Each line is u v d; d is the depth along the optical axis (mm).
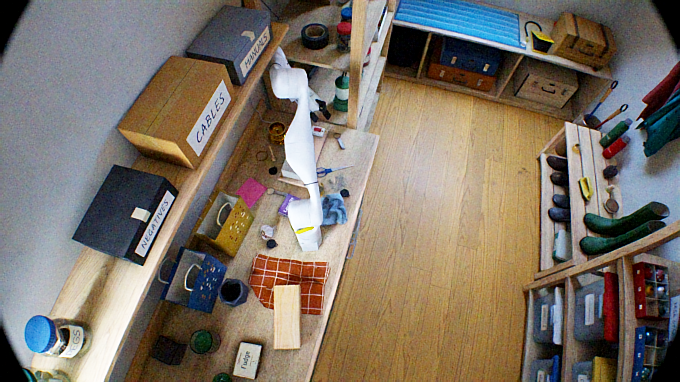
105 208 674
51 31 501
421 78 2829
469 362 1855
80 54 583
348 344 1903
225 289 1152
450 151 2547
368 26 1385
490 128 2661
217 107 829
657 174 1613
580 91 2619
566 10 2393
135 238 652
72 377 580
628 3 2061
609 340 1206
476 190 2390
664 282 1148
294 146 963
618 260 1277
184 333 1102
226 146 1315
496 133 2638
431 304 2014
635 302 1147
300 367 1062
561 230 2052
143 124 718
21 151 510
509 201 2351
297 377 1047
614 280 1317
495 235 2228
